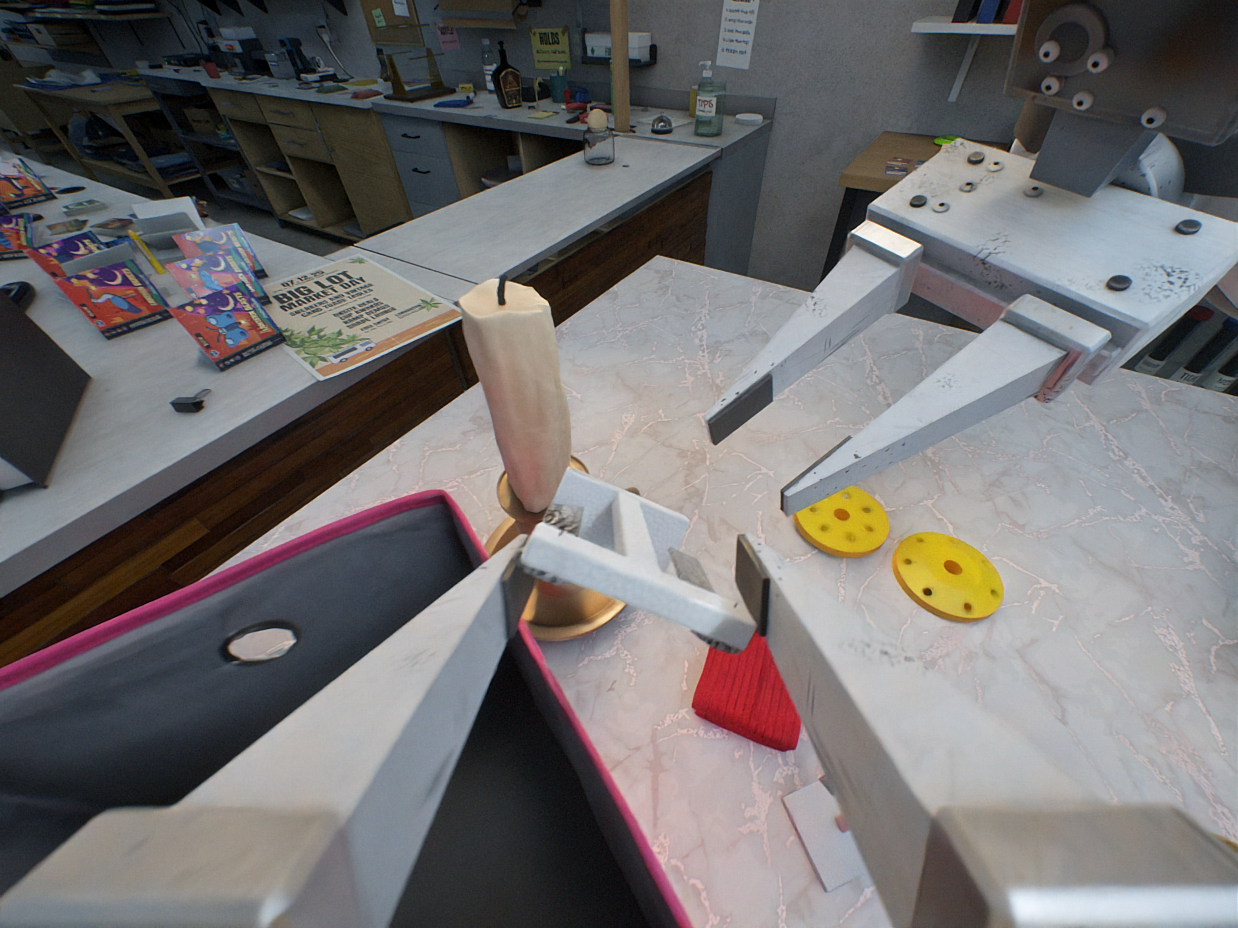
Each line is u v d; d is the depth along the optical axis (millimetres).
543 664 218
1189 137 140
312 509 644
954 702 76
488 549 554
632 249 1429
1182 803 406
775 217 2155
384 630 346
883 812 68
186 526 680
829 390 803
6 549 533
